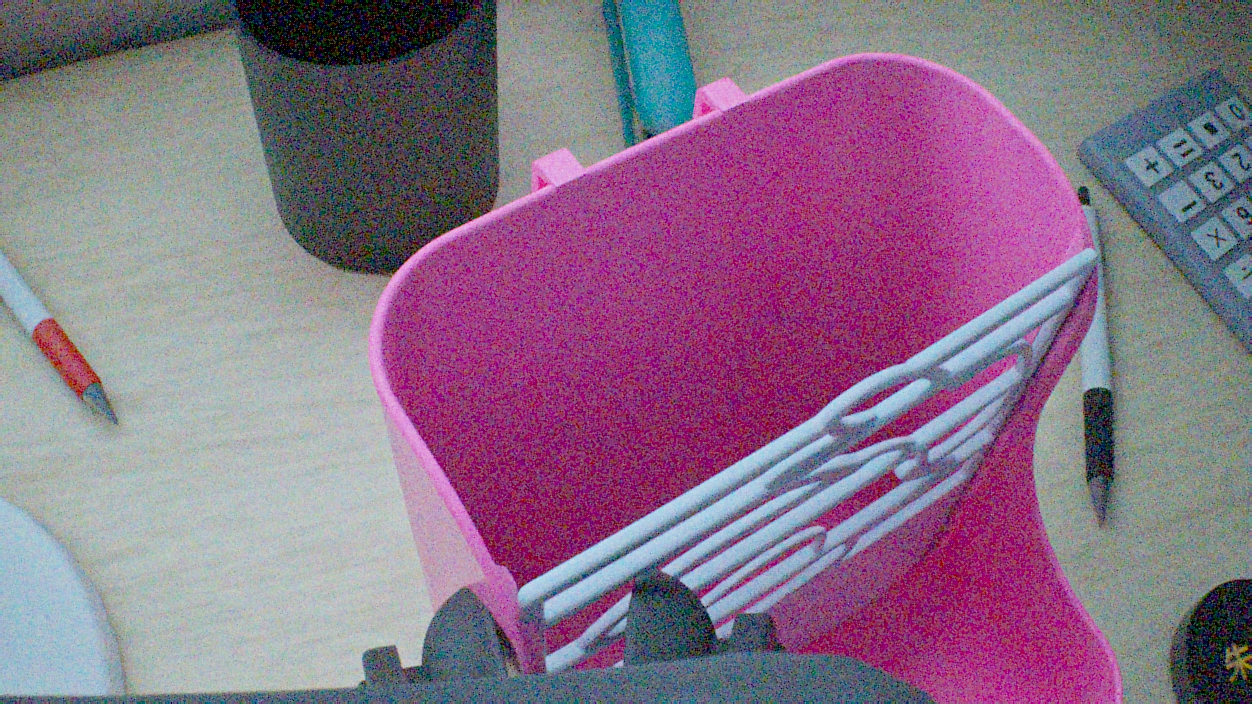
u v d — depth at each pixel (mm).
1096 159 453
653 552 213
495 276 239
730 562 243
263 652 349
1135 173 446
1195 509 388
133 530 365
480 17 347
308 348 402
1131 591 372
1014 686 338
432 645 215
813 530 266
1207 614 353
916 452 260
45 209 425
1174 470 396
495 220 226
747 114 247
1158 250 444
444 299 234
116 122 447
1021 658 334
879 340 329
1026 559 313
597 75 469
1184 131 460
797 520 249
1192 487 393
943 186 276
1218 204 443
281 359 399
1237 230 436
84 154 439
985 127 255
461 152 384
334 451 383
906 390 233
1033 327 244
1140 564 377
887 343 327
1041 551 305
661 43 423
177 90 457
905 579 361
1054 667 321
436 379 251
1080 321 253
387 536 370
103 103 452
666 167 244
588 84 466
